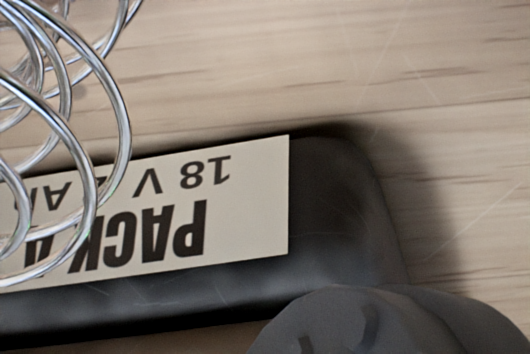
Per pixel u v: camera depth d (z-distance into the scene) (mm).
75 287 147
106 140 159
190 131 157
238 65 147
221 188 149
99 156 162
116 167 101
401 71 147
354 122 155
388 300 64
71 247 101
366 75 148
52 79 149
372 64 146
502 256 180
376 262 143
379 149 160
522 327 198
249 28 141
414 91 150
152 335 142
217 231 144
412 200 169
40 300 147
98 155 162
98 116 155
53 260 104
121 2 114
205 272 143
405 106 152
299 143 152
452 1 137
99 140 159
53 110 86
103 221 151
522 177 164
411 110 153
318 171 147
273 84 149
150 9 139
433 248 179
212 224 145
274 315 142
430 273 185
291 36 142
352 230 141
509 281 186
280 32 142
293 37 142
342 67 146
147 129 157
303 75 148
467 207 170
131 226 149
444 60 145
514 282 187
